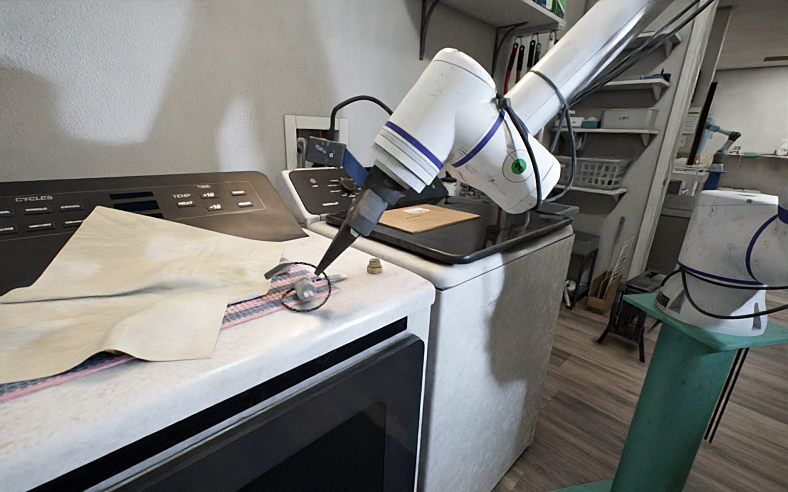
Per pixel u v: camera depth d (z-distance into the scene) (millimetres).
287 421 442
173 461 375
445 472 891
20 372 359
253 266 609
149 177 801
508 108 451
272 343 441
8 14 718
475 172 484
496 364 947
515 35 1878
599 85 569
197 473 373
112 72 848
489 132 450
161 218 737
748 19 3700
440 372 747
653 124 2209
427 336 683
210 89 1000
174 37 914
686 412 854
